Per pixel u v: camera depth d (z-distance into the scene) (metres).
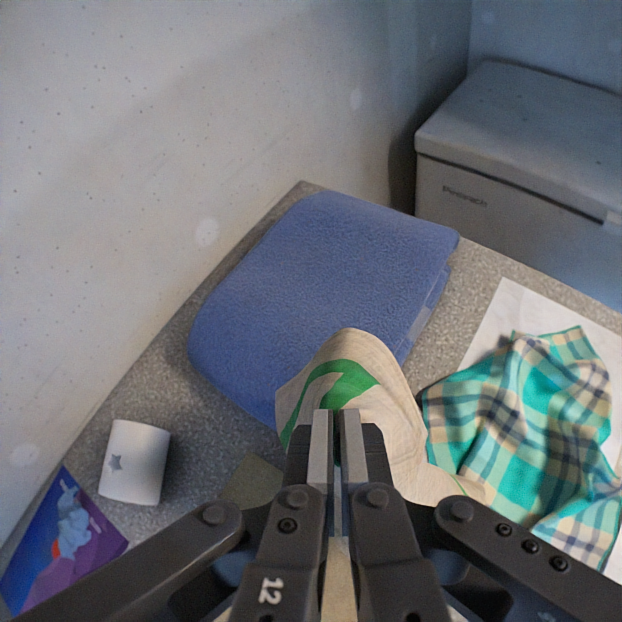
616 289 0.605
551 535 0.246
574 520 0.246
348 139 0.624
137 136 0.306
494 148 0.594
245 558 0.062
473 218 0.756
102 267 0.345
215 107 0.364
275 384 0.325
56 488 0.364
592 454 0.233
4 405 0.294
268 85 0.408
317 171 0.596
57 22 0.186
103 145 0.281
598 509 0.245
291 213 0.436
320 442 0.092
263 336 0.338
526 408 0.304
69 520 0.329
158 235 0.392
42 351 0.317
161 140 0.332
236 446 0.357
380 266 0.371
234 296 0.368
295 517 0.065
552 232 0.629
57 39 0.194
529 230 0.669
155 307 0.439
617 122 0.588
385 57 0.581
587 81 0.738
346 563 0.270
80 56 0.217
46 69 0.201
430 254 0.363
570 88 0.685
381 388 0.153
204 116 0.359
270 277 0.387
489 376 0.313
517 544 0.052
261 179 0.493
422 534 0.063
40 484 0.369
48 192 0.257
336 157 0.622
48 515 0.346
